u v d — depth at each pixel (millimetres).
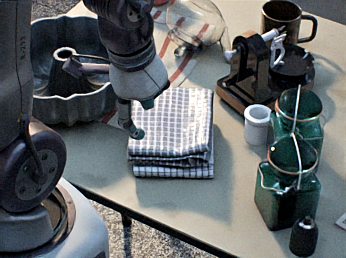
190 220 1384
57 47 1670
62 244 985
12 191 903
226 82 1525
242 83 1543
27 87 863
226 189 1439
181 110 1482
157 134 1444
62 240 987
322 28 1805
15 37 829
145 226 2355
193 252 2288
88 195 1439
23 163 895
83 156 1493
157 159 1426
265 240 1355
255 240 1354
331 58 1724
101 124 1558
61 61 1537
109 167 1474
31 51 1645
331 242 1353
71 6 3172
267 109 1512
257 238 1358
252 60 1488
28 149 890
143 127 1454
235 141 1530
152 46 1021
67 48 1563
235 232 1367
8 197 902
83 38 1669
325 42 1766
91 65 1084
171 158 1424
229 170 1474
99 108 1510
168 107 1485
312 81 1616
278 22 1654
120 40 981
